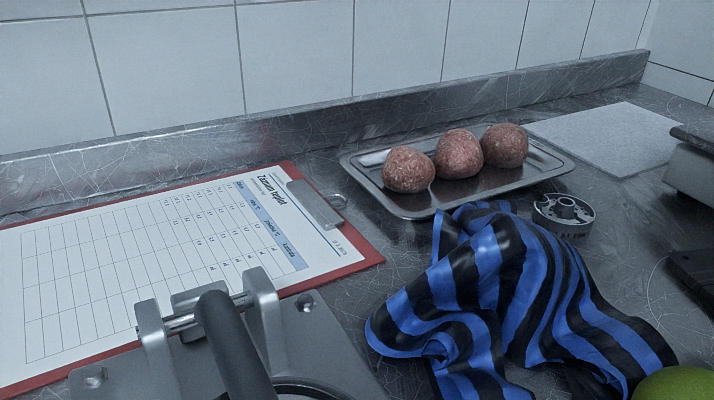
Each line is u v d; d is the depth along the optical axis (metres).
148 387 0.338
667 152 0.689
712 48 0.860
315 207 0.530
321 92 0.669
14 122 0.513
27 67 0.496
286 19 0.598
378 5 0.648
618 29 0.900
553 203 0.551
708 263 0.473
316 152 0.665
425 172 0.553
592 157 0.669
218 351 0.257
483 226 0.394
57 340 0.380
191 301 0.353
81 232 0.495
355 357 0.364
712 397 0.286
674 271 0.474
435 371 0.365
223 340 0.259
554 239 0.393
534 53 0.827
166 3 0.528
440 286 0.363
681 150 0.568
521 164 0.634
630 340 0.368
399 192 0.571
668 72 0.935
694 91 0.902
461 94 0.747
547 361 0.376
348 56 0.663
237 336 0.261
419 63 0.724
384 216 0.541
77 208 0.532
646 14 0.919
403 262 0.476
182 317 0.321
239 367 0.245
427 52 0.721
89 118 0.546
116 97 0.549
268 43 0.602
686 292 0.453
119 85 0.544
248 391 0.233
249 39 0.588
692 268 0.466
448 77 0.763
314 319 0.395
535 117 0.790
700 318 0.425
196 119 0.604
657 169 0.653
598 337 0.379
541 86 0.824
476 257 0.355
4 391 0.342
